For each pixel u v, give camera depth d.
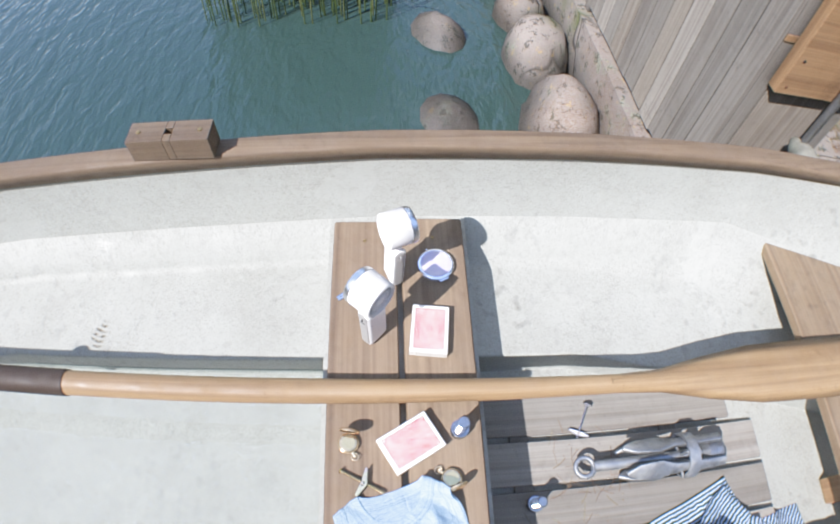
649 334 1.026
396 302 0.912
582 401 1.004
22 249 0.962
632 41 2.043
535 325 1.023
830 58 1.169
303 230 1.031
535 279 1.081
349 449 0.759
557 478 0.919
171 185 0.925
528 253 1.085
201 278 1.033
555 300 1.057
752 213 1.019
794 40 1.181
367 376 0.834
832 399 0.846
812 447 0.965
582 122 2.219
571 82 2.233
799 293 0.974
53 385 0.737
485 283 1.069
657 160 0.926
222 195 0.960
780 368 0.847
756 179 0.964
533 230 1.063
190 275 1.035
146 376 0.765
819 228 0.998
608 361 0.999
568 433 0.975
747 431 0.979
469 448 0.780
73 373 0.753
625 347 1.007
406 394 0.783
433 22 2.817
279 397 0.769
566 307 1.049
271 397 0.768
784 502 0.908
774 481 0.933
